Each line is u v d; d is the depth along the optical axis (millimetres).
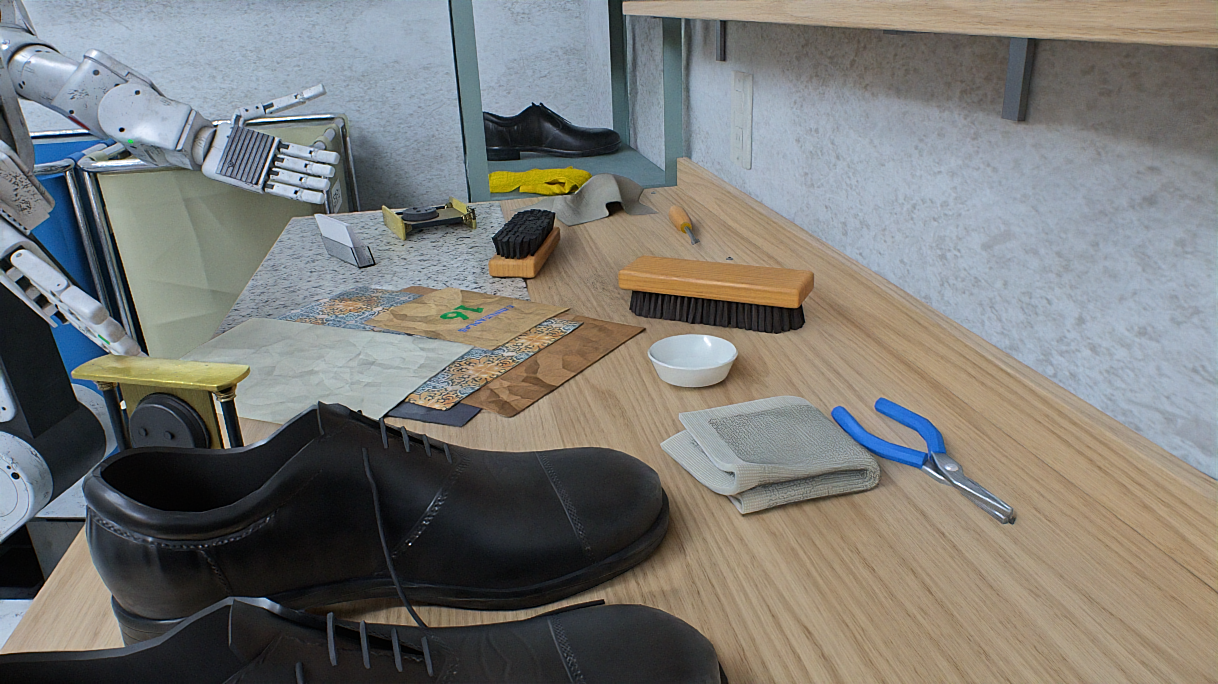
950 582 459
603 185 1270
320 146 1776
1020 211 615
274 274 1042
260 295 967
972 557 478
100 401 1287
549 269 1021
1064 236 573
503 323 840
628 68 1865
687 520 523
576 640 356
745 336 797
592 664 343
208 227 1778
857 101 841
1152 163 494
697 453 567
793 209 1031
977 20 447
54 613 467
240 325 870
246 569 417
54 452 1178
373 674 300
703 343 740
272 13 2218
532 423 652
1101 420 522
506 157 1723
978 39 642
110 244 1785
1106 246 536
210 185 1748
